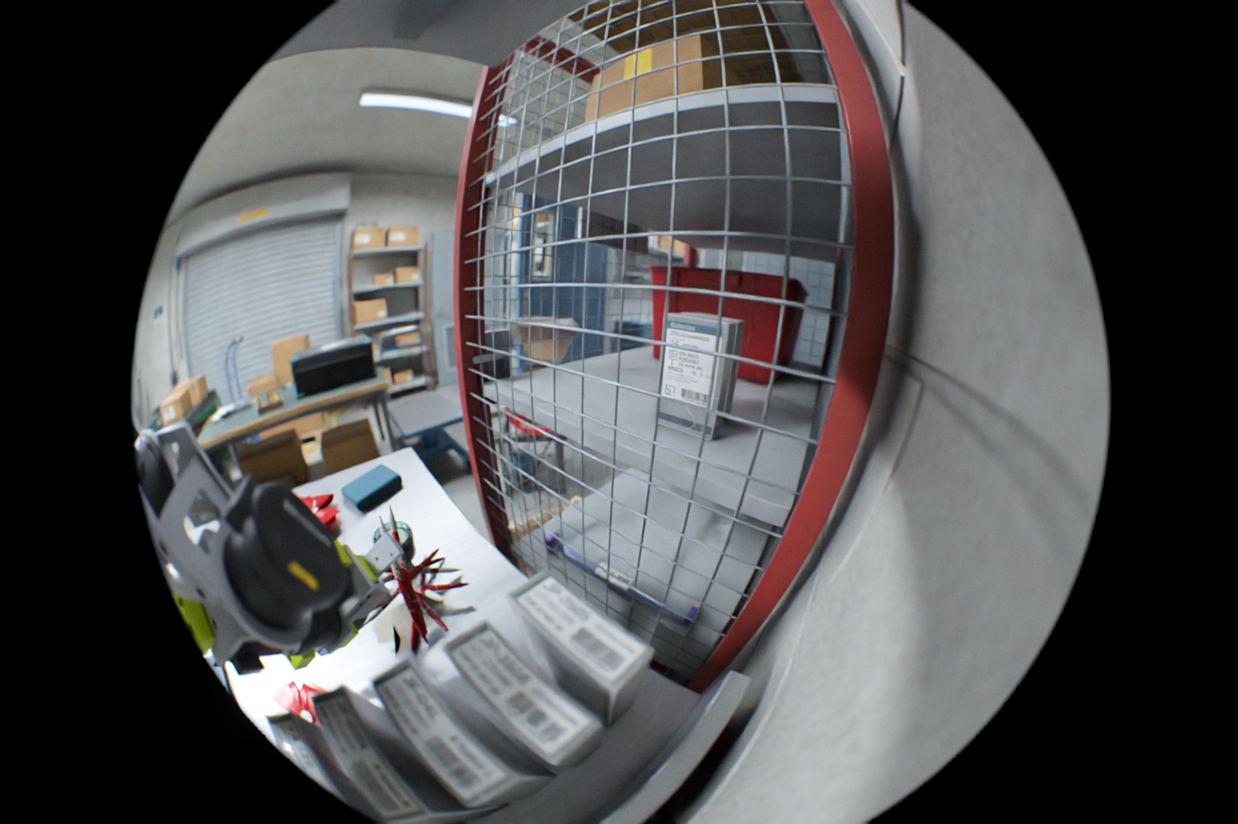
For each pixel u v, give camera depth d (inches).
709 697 5.74
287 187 45.24
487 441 24.26
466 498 67.53
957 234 2.34
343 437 53.46
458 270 18.17
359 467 17.88
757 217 21.36
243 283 47.82
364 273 104.05
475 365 21.46
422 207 115.71
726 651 11.64
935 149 2.05
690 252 44.01
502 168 14.92
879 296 5.63
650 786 2.69
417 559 11.88
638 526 32.08
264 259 54.45
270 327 67.61
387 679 2.85
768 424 17.18
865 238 5.40
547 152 12.47
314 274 80.80
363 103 33.50
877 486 5.90
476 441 23.05
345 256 92.52
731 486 11.26
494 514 25.50
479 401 22.85
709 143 10.51
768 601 9.65
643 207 23.39
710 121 8.50
